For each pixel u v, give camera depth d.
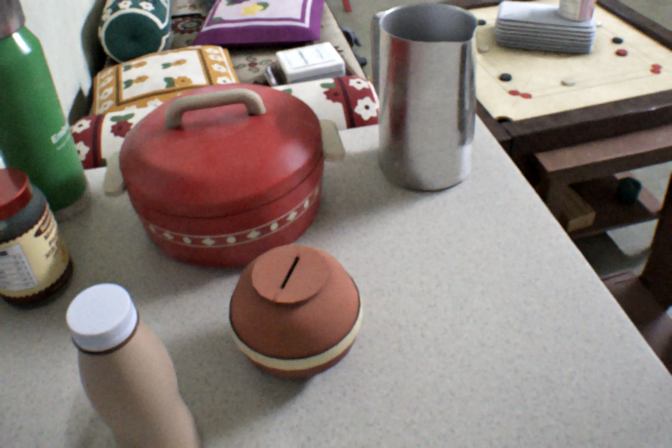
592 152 1.206
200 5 2.069
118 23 1.594
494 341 0.480
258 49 1.703
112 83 1.384
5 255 0.507
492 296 0.523
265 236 0.562
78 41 1.596
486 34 1.661
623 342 0.462
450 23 0.660
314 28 1.662
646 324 0.822
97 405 0.339
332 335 0.431
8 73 0.565
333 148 0.619
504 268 0.550
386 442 0.412
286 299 0.428
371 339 0.496
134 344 0.336
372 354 0.482
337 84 1.094
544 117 1.238
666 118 1.255
